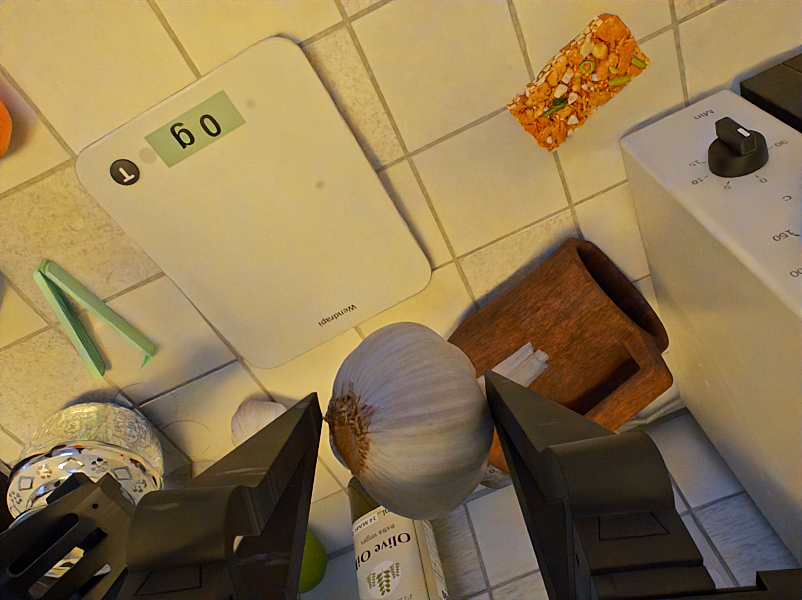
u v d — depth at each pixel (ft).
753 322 1.273
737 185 1.330
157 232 1.564
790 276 1.124
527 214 1.764
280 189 1.550
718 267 1.324
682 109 1.591
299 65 1.400
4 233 1.574
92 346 1.783
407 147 1.604
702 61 1.600
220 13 1.377
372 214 1.624
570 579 0.454
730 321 1.394
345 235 1.645
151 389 1.902
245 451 0.557
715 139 1.384
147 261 1.670
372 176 1.567
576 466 0.428
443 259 1.803
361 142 1.579
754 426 1.551
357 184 1.572
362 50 1.464
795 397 1.239
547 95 1.543
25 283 1.654
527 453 0.523
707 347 1.633
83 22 1.351
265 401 1.941
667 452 2.227
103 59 1.394
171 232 1.570
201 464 2.068
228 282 1.670
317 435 0.660
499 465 1.689
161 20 1.371
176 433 2.010
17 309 1.691
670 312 1.824
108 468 1.672
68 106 1.436
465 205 1.719
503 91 1.562
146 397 1.915
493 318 1.689
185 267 1.628
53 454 1.645
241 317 1.736
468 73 1.525
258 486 0.497
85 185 1.476
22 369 1.795
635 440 0.439
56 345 1.769
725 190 1.333
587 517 0.423
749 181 1.324
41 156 1.486
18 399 1.849
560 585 0.512
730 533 1.974
